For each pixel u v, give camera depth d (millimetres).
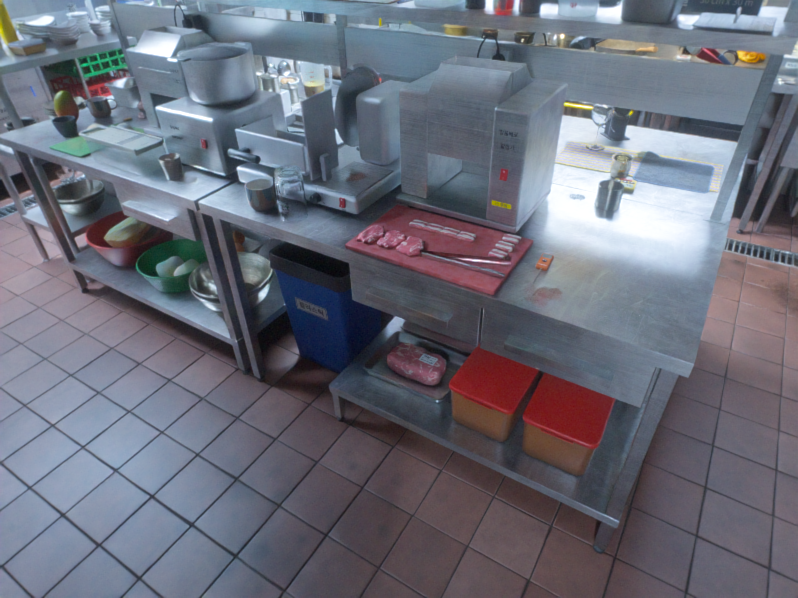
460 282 1333
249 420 2094
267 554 1663
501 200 1462
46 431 2070
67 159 2062
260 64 2736
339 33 1914
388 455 1949
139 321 2604
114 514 1782
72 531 1737
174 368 2337
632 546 1660
